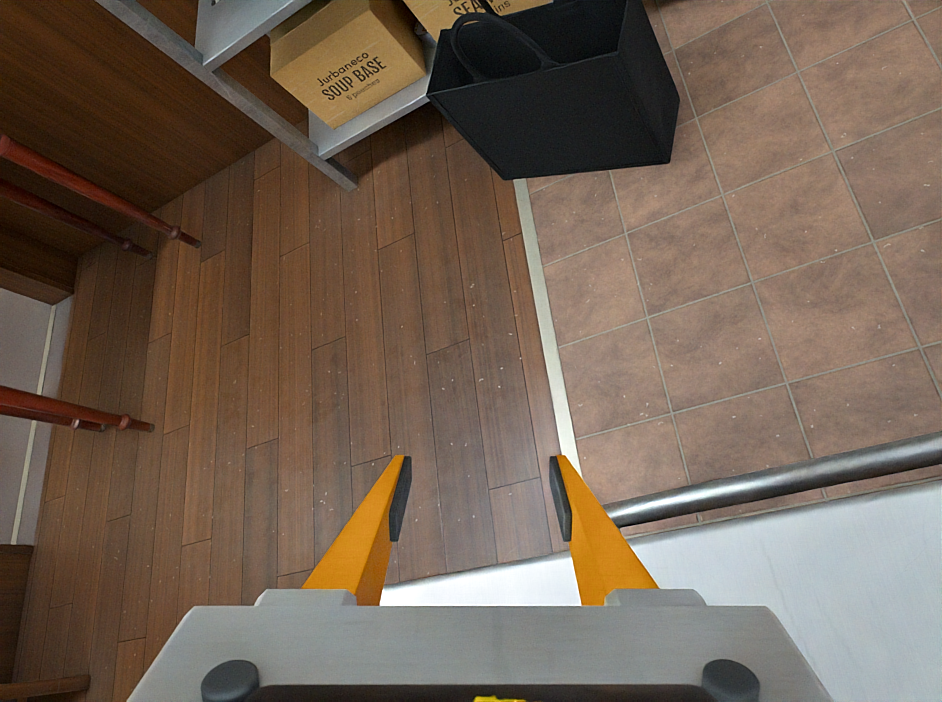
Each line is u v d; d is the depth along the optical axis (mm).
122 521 1907
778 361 1114
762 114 1269
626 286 1305
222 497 1720
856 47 1213
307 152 1678
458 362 1460
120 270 2364
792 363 1102
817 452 1042
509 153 1433
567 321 1350
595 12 1177
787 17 1305
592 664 75
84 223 2076
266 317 1856
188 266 2143
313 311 1761
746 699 68
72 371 2319
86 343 2329
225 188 2173
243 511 1664
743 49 1334
